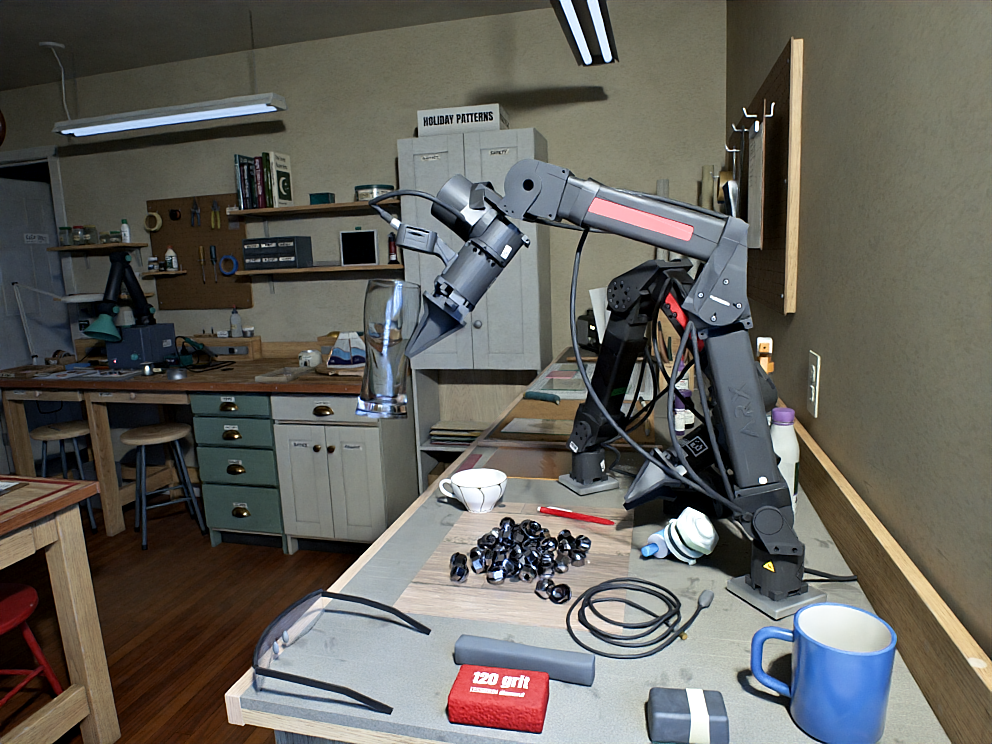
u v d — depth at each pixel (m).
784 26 1.445
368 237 3.131
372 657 0.706
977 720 0.495
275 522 2.957
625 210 0.728
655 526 1.021
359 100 3.139
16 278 4.341
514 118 2.976
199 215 3.400
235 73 3.272
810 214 1.216
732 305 0.703
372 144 3.163
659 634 0.729
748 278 1.891
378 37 3.060
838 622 0.598
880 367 0.826
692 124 2.796
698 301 0.710
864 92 0.883
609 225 0.734
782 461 1.066
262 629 2.372
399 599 0.822
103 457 3.198
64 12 2.608
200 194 3.446
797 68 1.266
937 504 0.648
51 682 1.803
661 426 1.607
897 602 0.678
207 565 2.904
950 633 0.554
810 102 1.206
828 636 0.603
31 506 1.534
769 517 0.736
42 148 3.632
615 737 0.573
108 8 2.603
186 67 3.333
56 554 1.654
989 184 0.544
